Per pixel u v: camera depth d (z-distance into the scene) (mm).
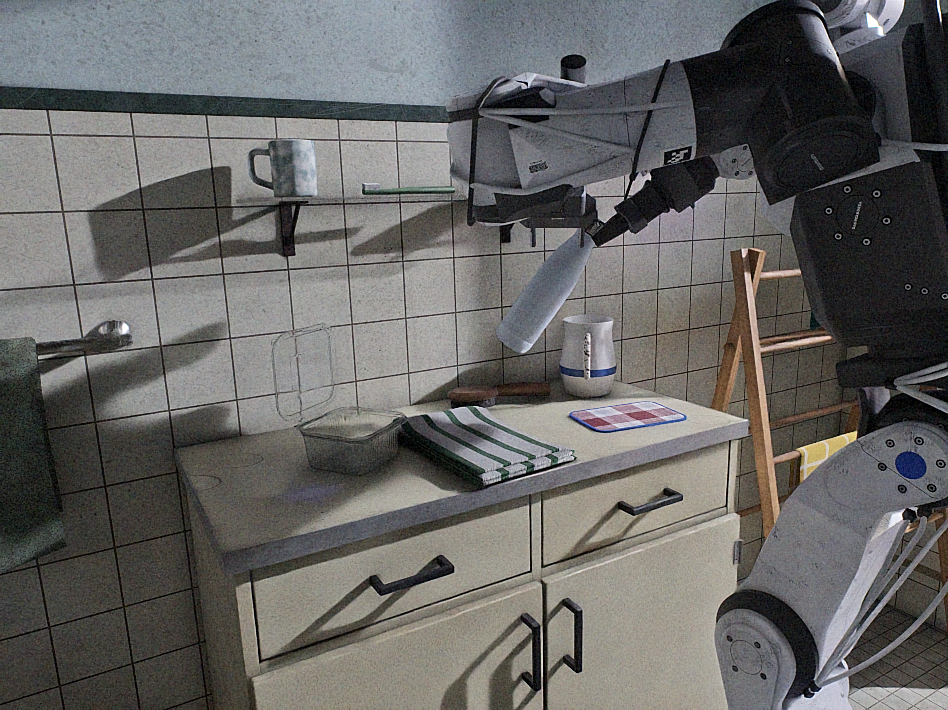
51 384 1062
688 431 1171
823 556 866
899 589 2013
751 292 1376
